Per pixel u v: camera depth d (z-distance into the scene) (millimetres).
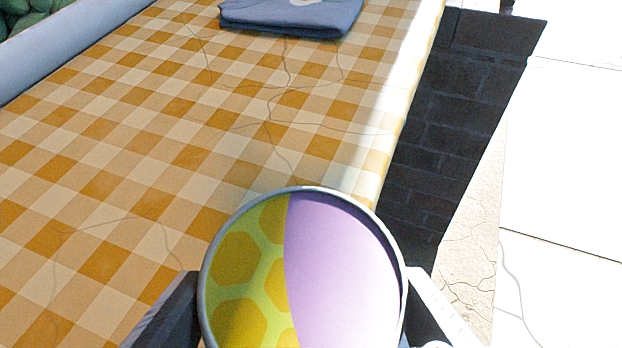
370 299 121
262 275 122
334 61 388
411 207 965
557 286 963
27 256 246
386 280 125
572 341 875
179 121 332
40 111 347
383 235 132
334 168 289
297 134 316
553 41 1742
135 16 468
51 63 382
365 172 285
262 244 127
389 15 450
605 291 951
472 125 703
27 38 354
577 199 1142
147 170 294
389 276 125
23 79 361
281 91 356
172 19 460
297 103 344
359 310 120
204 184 282
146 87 367
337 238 130
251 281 121
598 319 906
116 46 421
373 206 280
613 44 1710
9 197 280
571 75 1562
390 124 321
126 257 243
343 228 132
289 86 361
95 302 224
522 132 1344
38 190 283
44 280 234
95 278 234
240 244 126
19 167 300
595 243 1042
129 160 301
